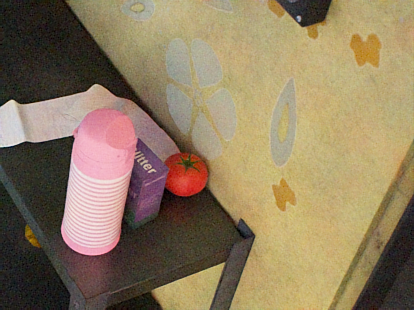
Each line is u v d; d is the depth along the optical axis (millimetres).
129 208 1238
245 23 1129
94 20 1467
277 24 1078
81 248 1211
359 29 967
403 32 918
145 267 1216
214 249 1241
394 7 919
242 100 1180
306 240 1151
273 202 1187
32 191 1281
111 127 1094
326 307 1157
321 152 1076
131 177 1203
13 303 1533
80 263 1213
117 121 1101
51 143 1338
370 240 1054
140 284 1204
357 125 1011
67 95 1399
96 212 1158
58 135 1344
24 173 1300
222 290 1307
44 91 1401
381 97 968
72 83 1415
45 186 1288
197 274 1417
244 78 1163
